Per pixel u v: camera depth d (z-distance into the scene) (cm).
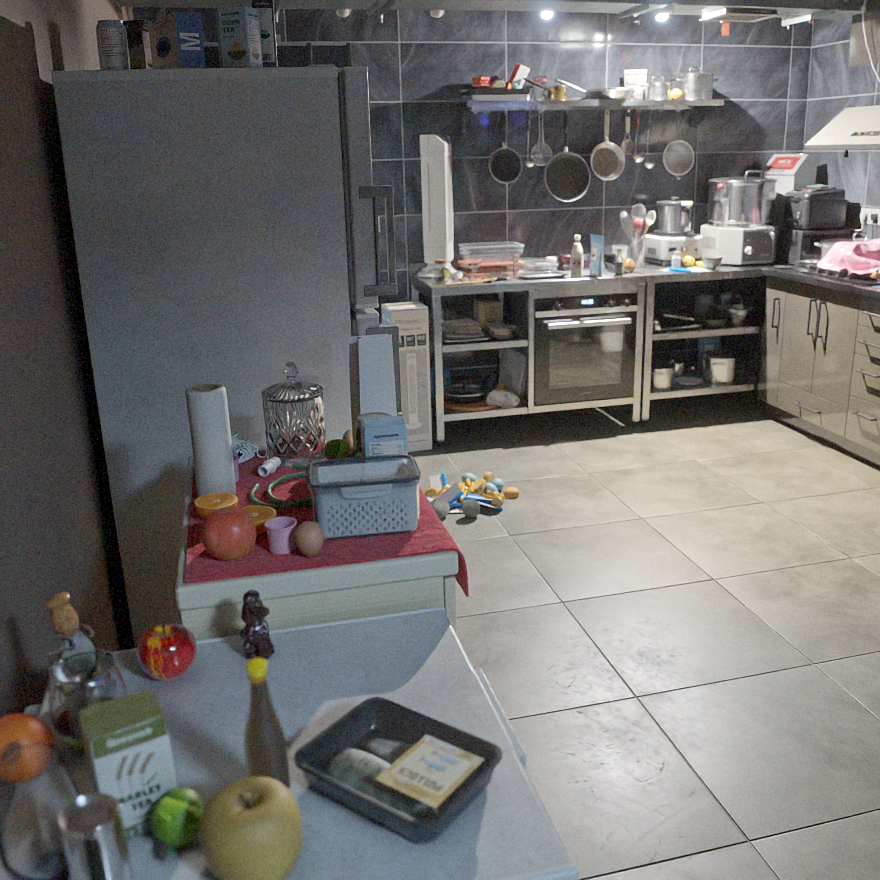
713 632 288.6
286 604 131.1
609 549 351.4
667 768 225.1
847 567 330.0
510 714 249.4
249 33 188.5
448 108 486.1
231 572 129.6
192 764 100.8
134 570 211.9
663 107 509.3
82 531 187.6
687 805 211.9
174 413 203.3
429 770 93.0
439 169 471.7
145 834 90.1
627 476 429.6
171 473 207.2
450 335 470.0
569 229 523.1
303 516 149.2
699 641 283.6
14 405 141.0
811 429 481.0
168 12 439.1
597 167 508.0
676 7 416.2
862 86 487.3
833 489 405.8
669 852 197.6
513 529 372.7
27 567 139.1
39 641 141.6
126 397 199.6
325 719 108.6
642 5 407.7
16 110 160.6
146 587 213.9
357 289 205.2
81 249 188.3
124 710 89.1
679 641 284.0
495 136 496.7
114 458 203.0
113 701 90.6
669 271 492.6
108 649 204.0
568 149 508.9
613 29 494.8
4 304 140.5
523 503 400.0
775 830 202.8
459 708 110.1
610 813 210.2
